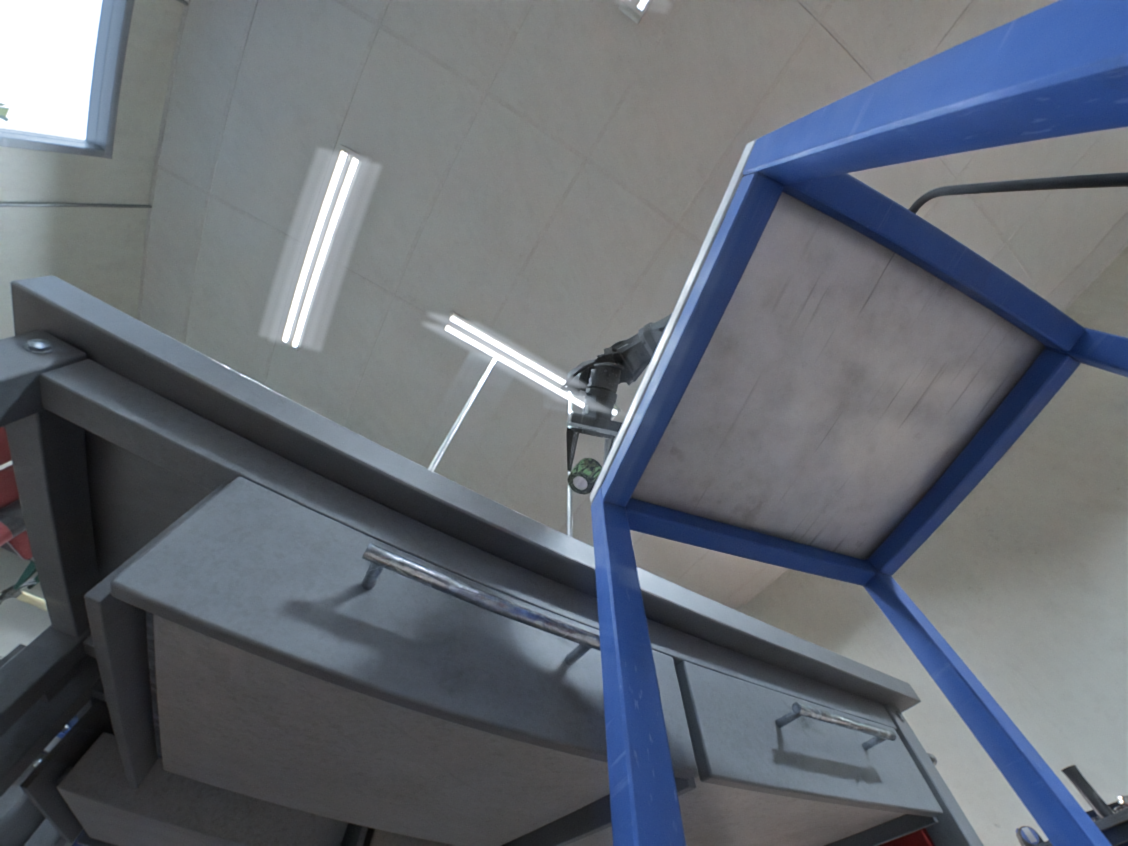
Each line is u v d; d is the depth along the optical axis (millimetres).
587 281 2255
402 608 284
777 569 3429
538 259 2194
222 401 303
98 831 529
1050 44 69
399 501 353
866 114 129
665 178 1992
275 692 261
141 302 2232
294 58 1682
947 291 270
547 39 1686
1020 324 267
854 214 227
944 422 325
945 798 445
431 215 2070
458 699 254
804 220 249
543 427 2714
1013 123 87
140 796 461
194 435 291
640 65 1738
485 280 2246
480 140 1898
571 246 2162
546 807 371
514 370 2515
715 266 244
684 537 355
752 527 381
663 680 368
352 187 1946
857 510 373
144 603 195
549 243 2153
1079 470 1901
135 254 2045
